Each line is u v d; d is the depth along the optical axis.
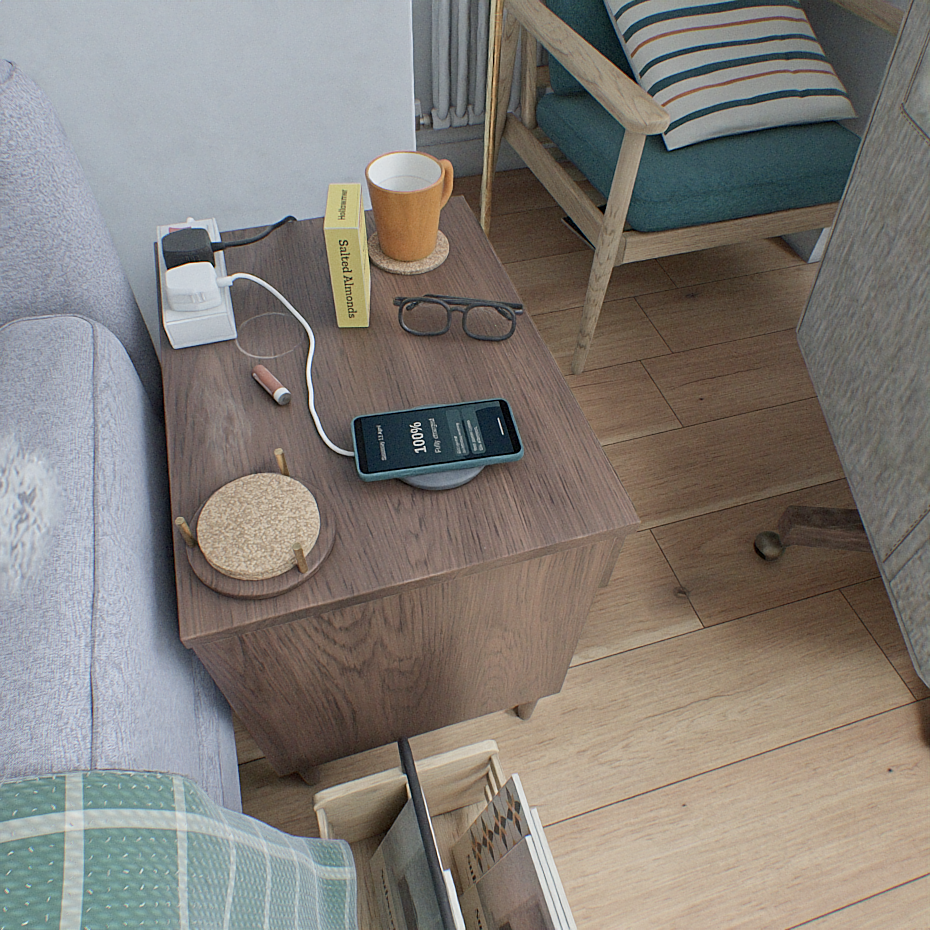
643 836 0.959
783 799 0.991
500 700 0.892
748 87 1.300
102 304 0.716
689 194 1.224
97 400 0.612
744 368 1.519
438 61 1.632
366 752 1.019
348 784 0.740
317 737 0.803
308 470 0.633
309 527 0.569
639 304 1.643
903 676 1.104
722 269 1.730
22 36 0.770
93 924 0.361
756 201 1.264
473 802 0.936
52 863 0.368
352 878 0.710
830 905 0.914
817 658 1.119
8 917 0.349
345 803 0.759
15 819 0.377
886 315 0.879
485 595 0.650
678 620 1.155
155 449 0.721
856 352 0.945
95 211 0.686
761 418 1.431
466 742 1.030
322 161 0.974
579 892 0.917
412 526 0.599
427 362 0.720
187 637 0.535
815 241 1.707
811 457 1.371
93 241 0.681
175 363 0.713
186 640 0.536
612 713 1.060
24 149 0.598
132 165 0.905
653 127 1.017
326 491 0.619
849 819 0.977
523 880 0.676
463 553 0.584
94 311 0.714
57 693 0.444
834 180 1.284
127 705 0.473
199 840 0.443
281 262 0.817
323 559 0.569
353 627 0.622
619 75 1.117
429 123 1.751
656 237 1.279
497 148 1.689
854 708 1.072
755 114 1.307
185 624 0.541
